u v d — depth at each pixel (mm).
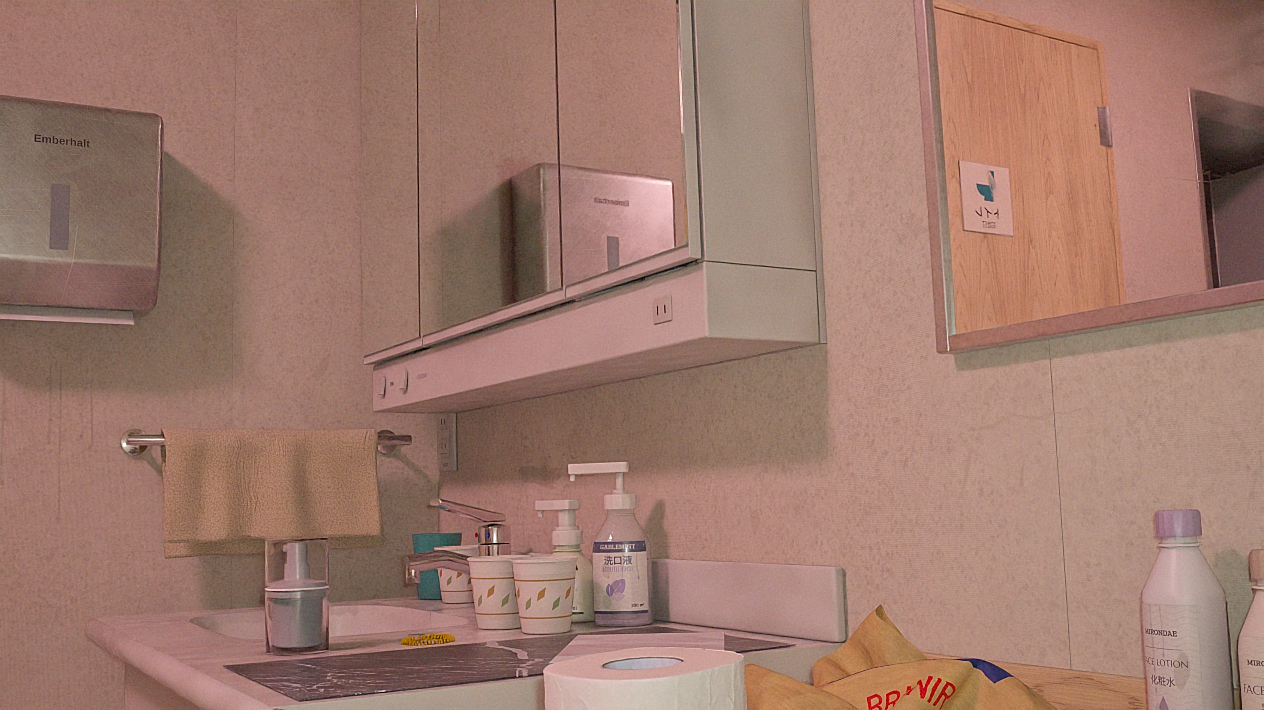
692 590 1315
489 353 1485
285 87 1920
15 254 1578
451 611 1576
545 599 1268
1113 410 886
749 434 1263
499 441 1778
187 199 1820
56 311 1642
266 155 1891
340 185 1948
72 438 1698
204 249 1825
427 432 1975
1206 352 823
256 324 1852
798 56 1188
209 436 1716
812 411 1178
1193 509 785
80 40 1766
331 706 869
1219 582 774
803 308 1153
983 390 994
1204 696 751
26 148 1599
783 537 1209
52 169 1613
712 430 1320
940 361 1036
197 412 1791
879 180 1108
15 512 1648
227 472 1722
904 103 1084
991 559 980
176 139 1822
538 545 1661
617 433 1492
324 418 1890
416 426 1966
